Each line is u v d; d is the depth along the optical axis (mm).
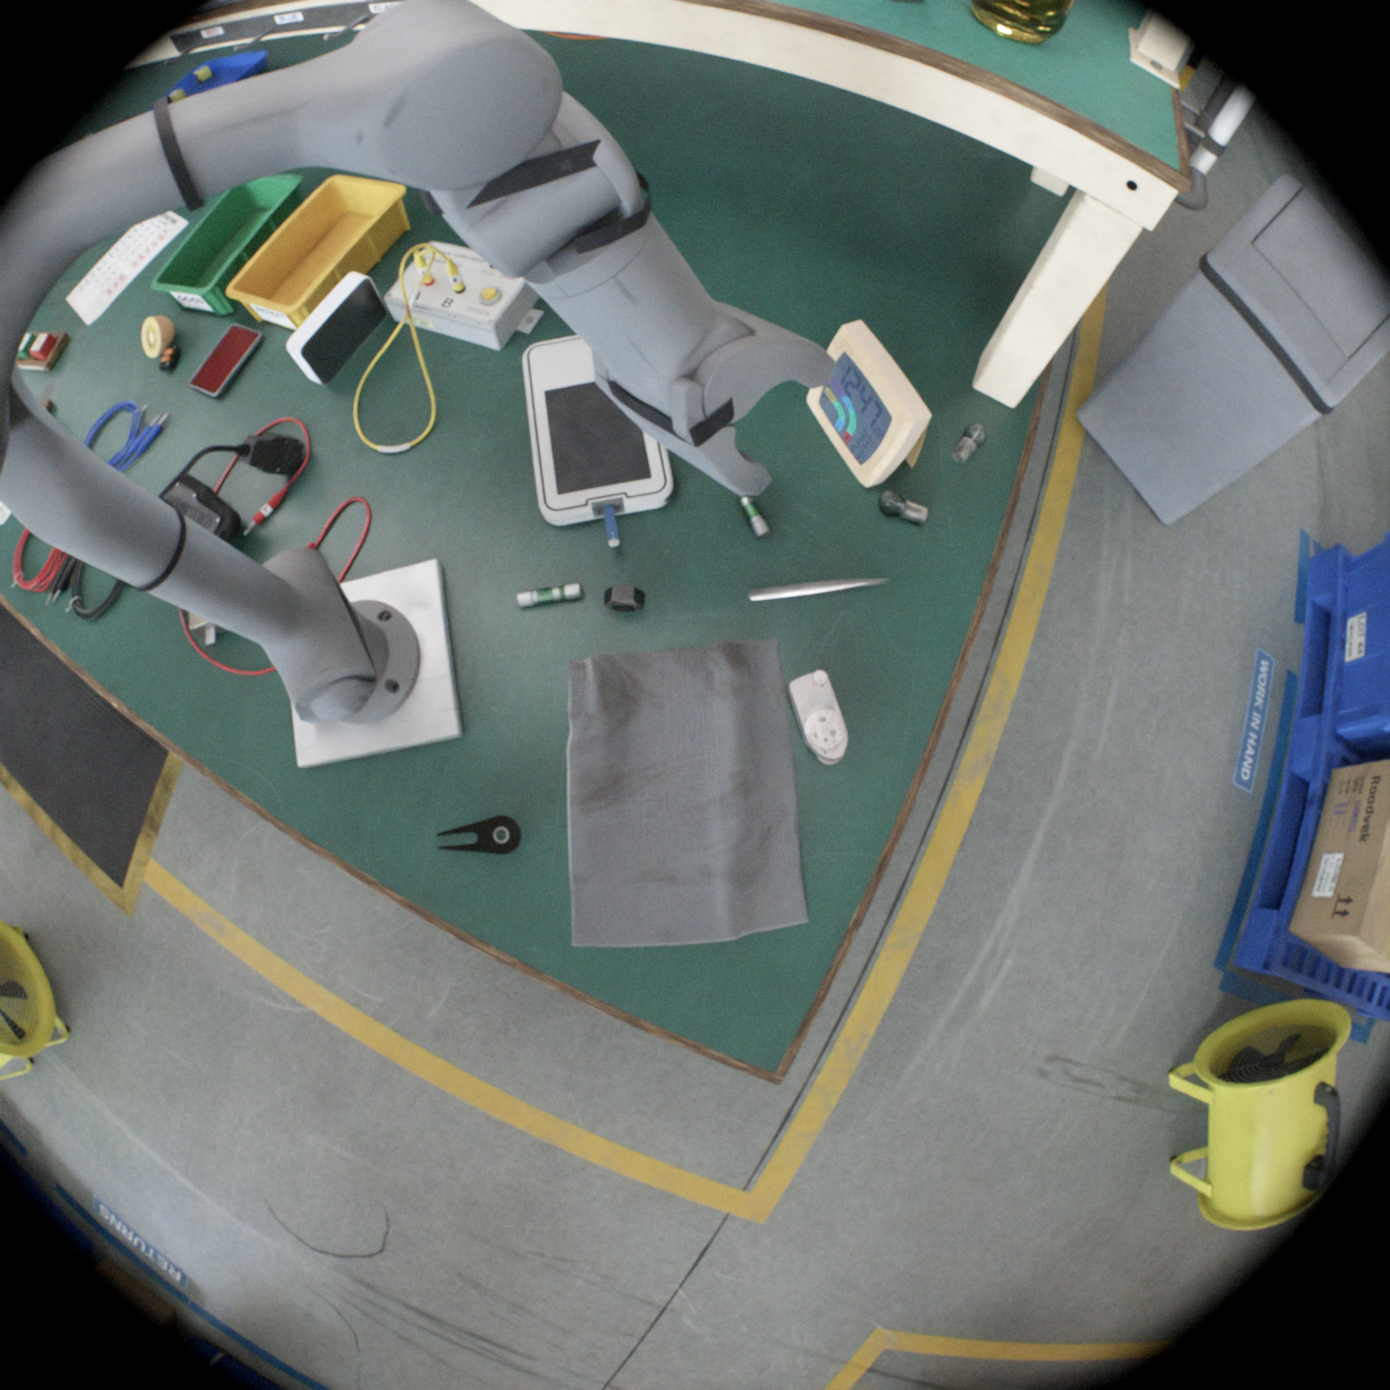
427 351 668
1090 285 453
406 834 581
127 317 703
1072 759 1333
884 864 574
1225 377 1000
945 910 1283
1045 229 707
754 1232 1161
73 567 626
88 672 609
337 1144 1191
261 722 598
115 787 1324
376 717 574
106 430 666
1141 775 1324
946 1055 1229
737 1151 1199
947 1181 1173
